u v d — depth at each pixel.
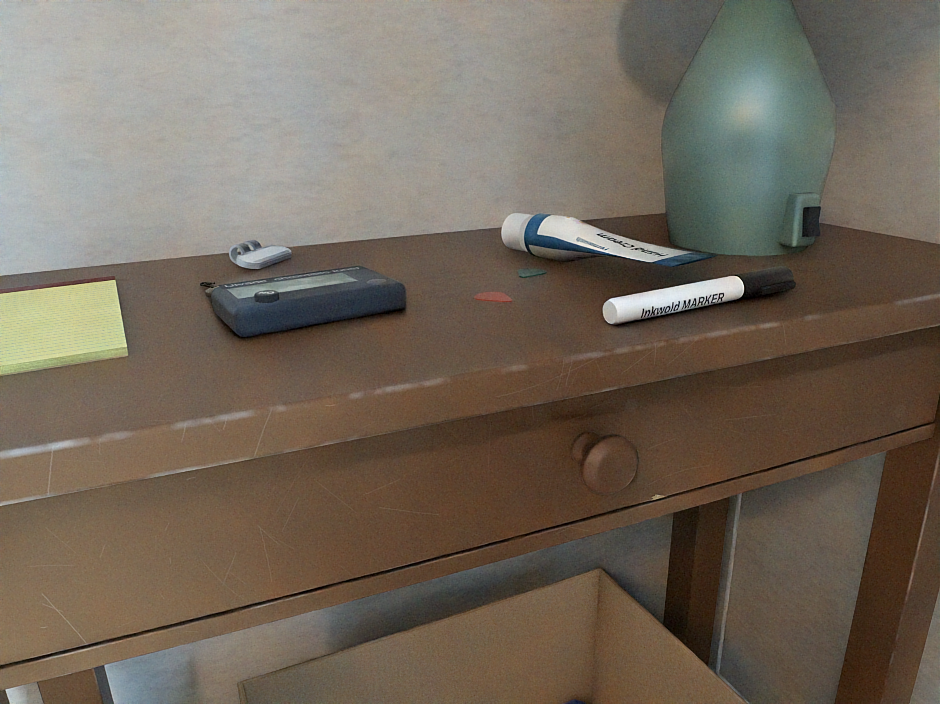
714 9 0.754
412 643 0.720
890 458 0.580
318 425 0.300
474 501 0.389
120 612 0.329
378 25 0.628
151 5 0.556
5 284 0.516
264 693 0.663
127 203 0.592
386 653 0.710
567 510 0.417
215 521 0.335
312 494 0.350
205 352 0.358
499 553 0.407
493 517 0.398
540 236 0.530
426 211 0.696
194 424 0.280
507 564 0.864
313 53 0.614
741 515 0.925
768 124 0.511
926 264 0.514
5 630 0.311
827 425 0.487
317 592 0.368
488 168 0.707
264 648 0.767
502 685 0.791
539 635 0.793
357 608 0.799
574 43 0.704
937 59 0.605
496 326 0.389
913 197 0.646
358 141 0.651
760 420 0.459
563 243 0.511
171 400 0.299
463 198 0.706
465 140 0.690
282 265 0.553
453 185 0.698
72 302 0.440
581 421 0.402
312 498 0.351
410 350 0.354
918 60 0.621
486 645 0.763
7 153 0.547
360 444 0.353
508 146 0.709
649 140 0.769
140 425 0.275
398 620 0.826
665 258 0.459
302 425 0.297
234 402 0.295
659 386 0.417
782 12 0.520
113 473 0.273
